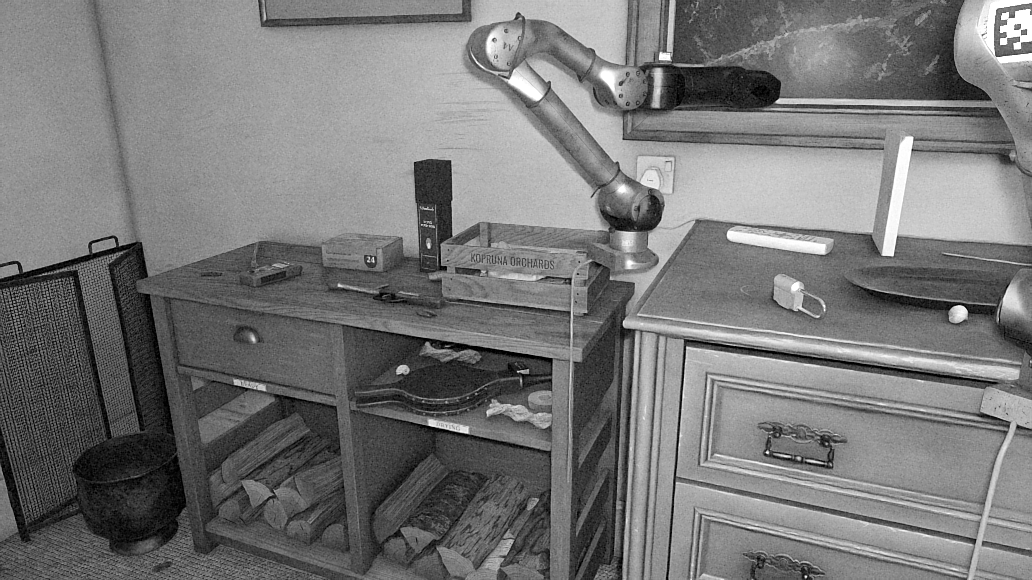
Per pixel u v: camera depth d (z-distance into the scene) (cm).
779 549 98.4
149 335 225.3
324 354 156.5
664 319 94.3
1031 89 44.2
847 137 138.3
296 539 184.5
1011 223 136.3
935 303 95.7
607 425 170.9
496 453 195.3
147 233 227.4
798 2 137.4
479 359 178.2
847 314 95.2
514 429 144.6
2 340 183.8
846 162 144.1
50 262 204.7
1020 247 129.2
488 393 156.4
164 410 235.3
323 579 183.6
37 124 196.7
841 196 146.3
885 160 130.3
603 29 154.7
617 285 164.7
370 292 157.0
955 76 131.2
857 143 137.4
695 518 101.0
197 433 184.5
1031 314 65.3
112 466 203.1
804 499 94.8
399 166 184.5
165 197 219.8
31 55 193.1
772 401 92.5
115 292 200.6
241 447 192.0
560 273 142.9
